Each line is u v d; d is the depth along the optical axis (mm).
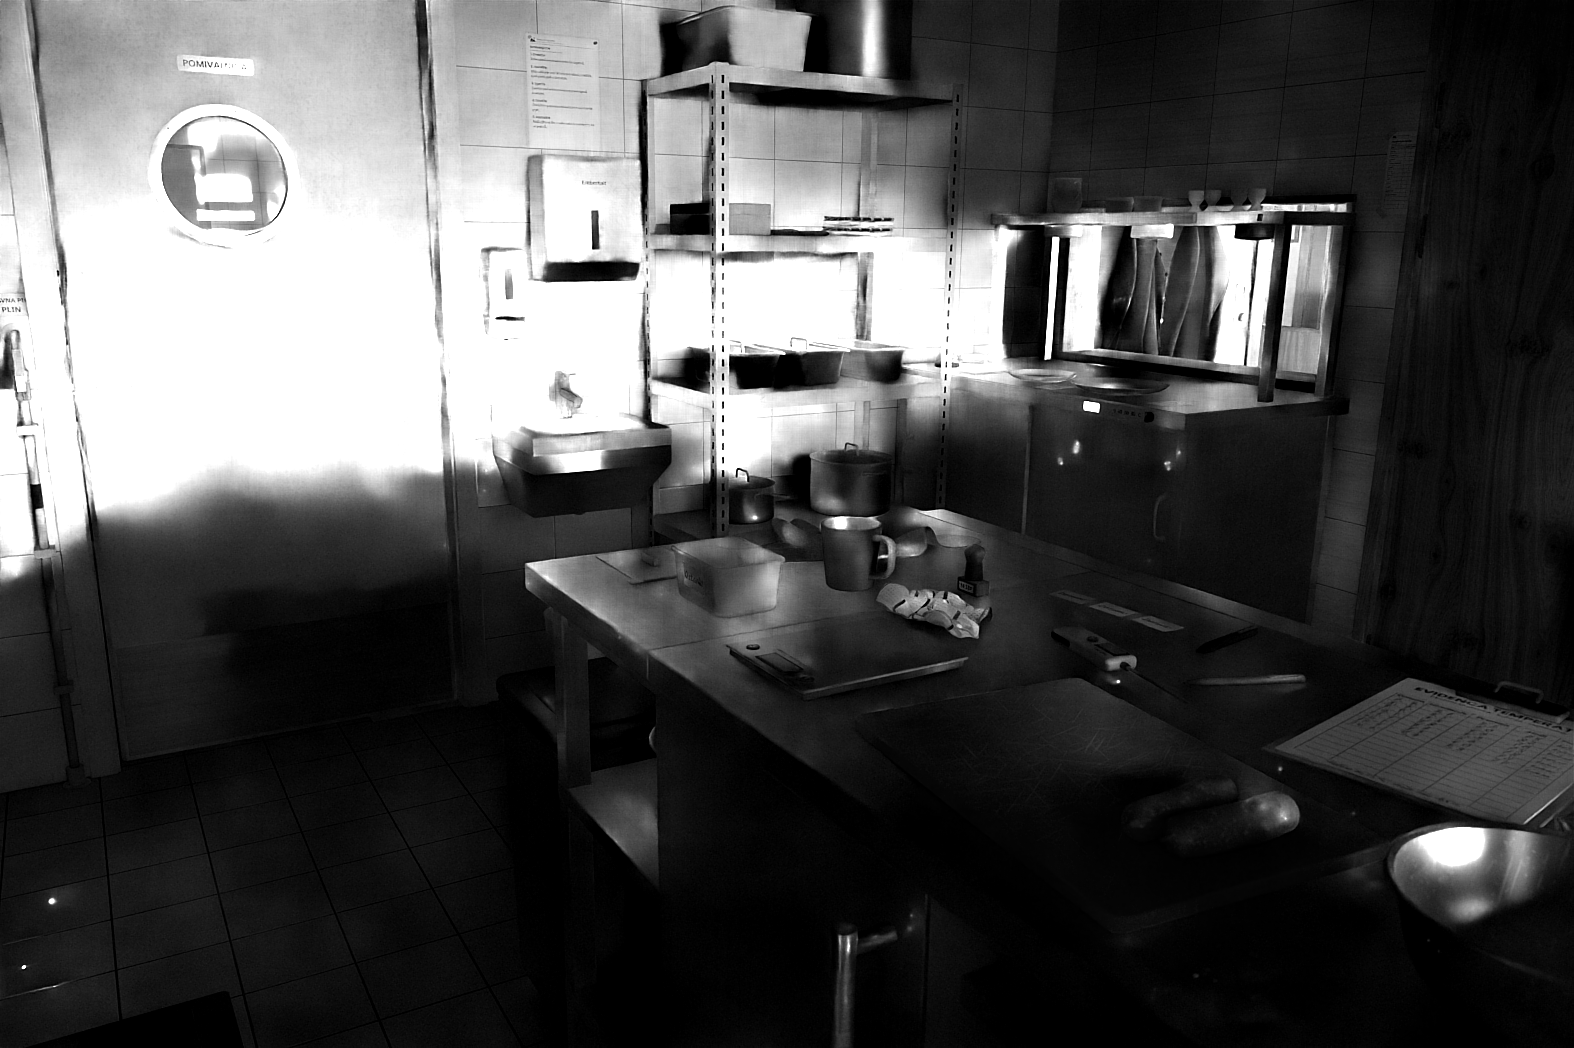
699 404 3346
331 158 3110
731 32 3125
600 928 2028
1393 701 1267
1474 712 1240
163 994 2218
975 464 3807
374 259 3216
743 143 3647
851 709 1243
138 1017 2148
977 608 1506
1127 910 852
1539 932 807
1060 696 1247
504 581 3553
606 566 1764
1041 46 4137
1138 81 3879
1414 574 3221
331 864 2679
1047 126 4224
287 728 3360
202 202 7344
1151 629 1508
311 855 2718
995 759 1095
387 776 3113
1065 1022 849
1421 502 3182
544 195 3243
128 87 2853
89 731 3054
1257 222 3169
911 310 4093
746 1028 1319
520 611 3598
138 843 2760
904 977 1032
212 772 3124
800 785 1128
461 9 3157
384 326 3265
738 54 3142
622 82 3417
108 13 2803
